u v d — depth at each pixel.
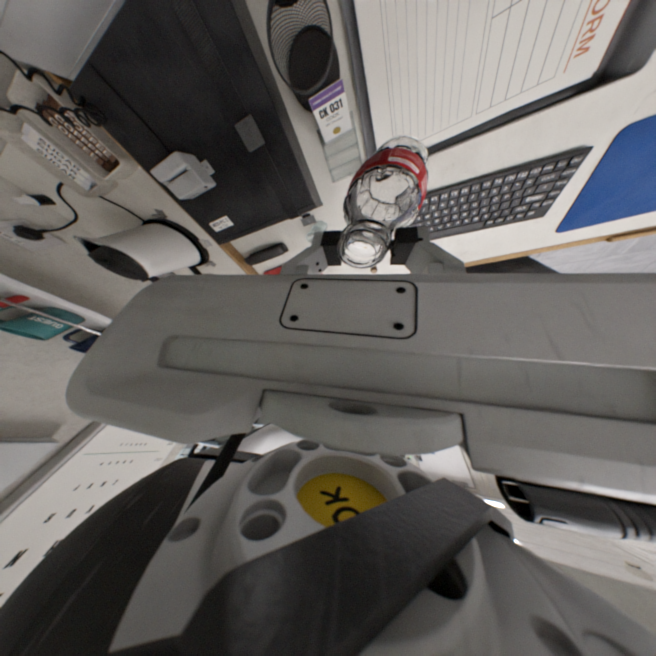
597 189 0.332
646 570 1.283
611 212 0.360
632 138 0.277
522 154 0.306
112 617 0.060
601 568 1.240
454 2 0.199
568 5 0.194
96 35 0.232
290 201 0.337
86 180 0.394
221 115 0.252
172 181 0.303
